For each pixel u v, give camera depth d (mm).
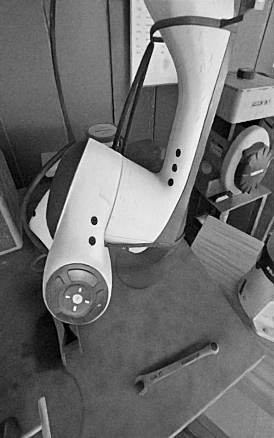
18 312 418
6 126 681
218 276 576
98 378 352
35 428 282
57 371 356
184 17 176
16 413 317
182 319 427
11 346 377
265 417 1005
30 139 734
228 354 387
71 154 224
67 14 610
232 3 187
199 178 874
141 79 286
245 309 511
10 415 315
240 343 401
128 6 669
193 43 192
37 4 570
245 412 800
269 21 942
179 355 382
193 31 186
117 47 714
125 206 237
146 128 932
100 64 717
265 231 1159
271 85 671
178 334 407
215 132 819
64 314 219
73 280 205
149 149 545
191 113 225
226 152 788
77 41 654
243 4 844
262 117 725
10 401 326
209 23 180
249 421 867
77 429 309
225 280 569
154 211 250
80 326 407
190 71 210
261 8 837
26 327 400
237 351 391
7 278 466
